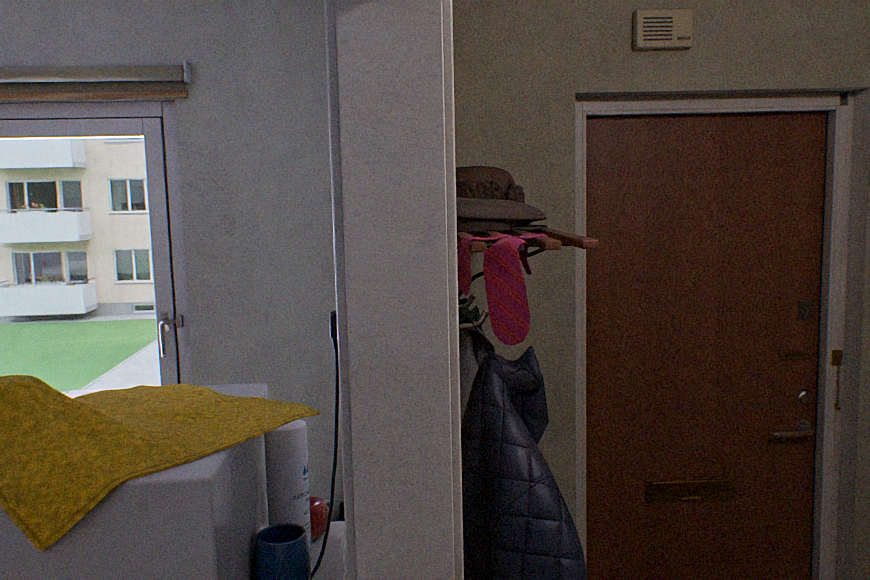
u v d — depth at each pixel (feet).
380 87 2.567
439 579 2.784
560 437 8.368
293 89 7.767
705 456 9.001
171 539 3.047
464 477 4.527
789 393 8.971
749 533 9.148
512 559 4.230
